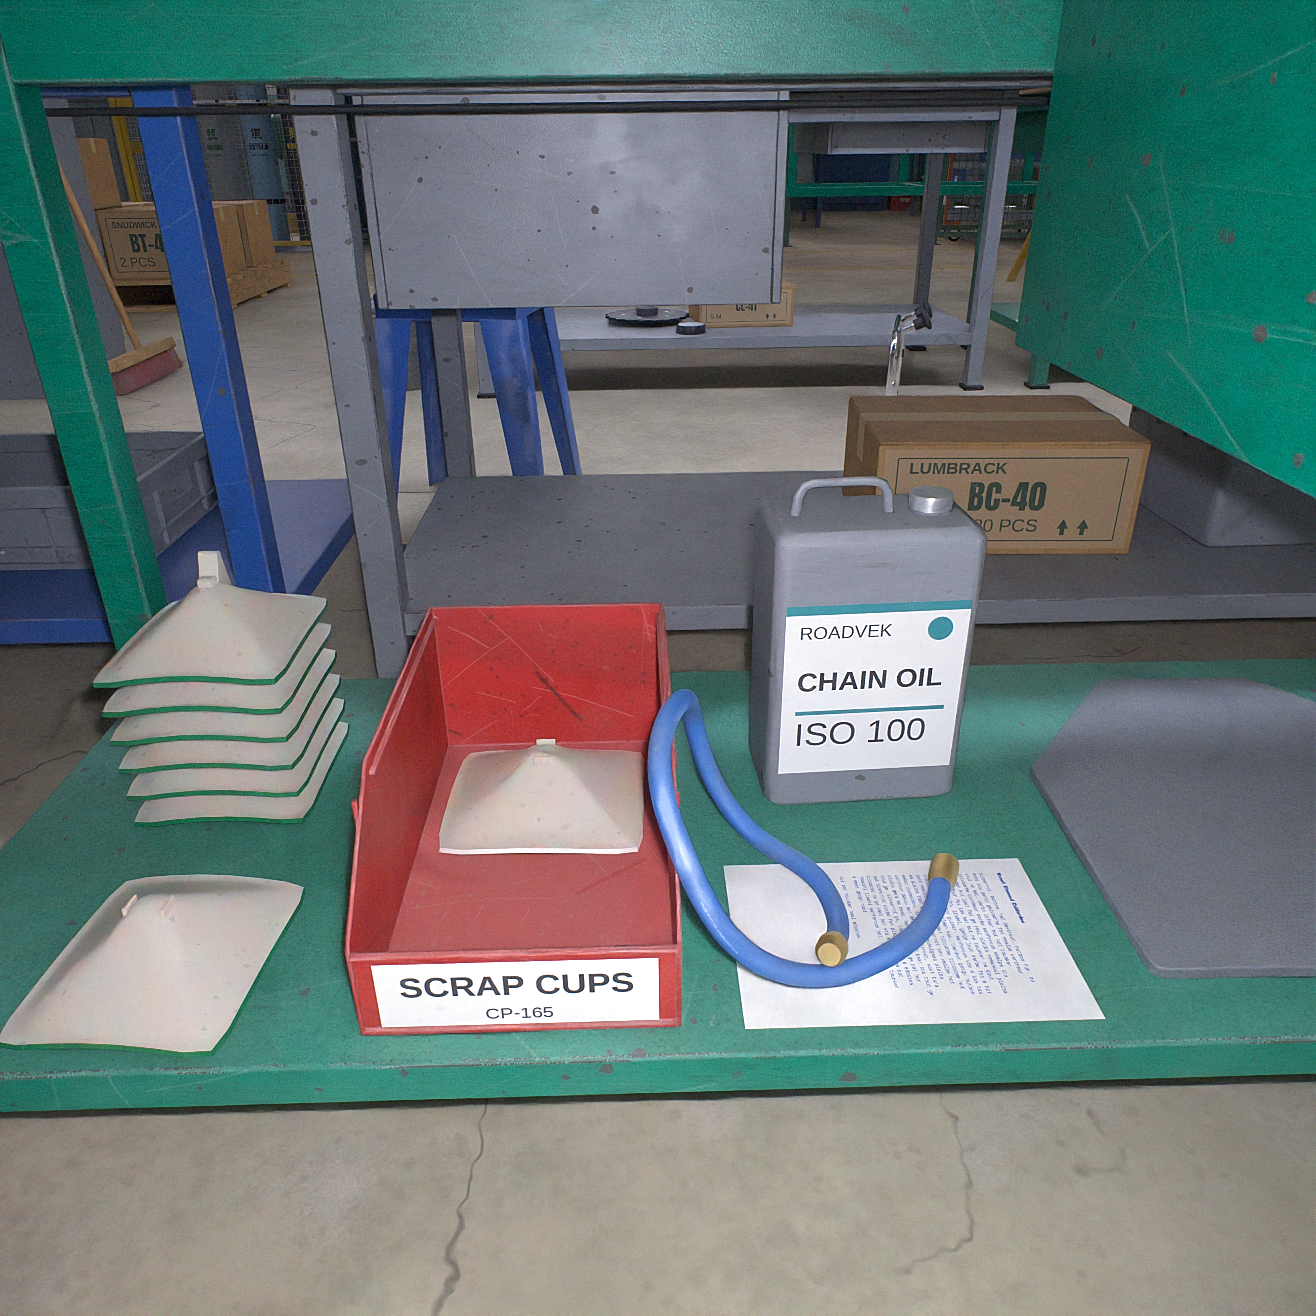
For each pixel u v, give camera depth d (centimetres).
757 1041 65.3
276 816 86.6
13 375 311.3
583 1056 64.4
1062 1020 66.6
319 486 173.5
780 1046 64.9
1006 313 338.6
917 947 71.6
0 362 309.5
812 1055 64.6
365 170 108.7
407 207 110.5
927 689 83.6
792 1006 67.9
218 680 80.0
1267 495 139.3
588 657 92.9
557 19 79.9
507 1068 64.3
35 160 84.1
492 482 174.5
